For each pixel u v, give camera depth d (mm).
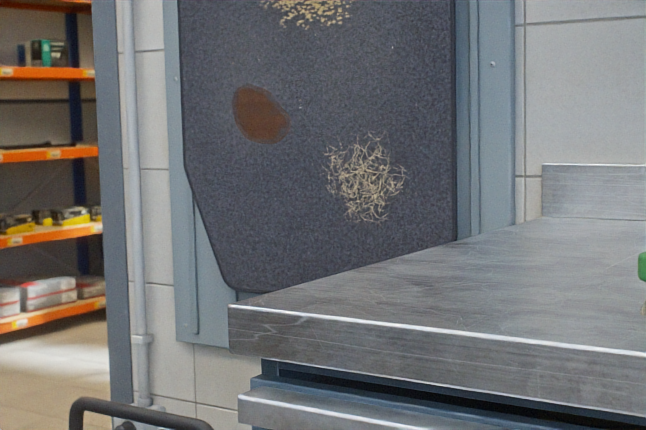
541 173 1314
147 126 1701
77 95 5326
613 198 1247
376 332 696
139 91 1703
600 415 649
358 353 707
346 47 1398
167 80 1635
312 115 1441
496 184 1327
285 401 739
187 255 1650
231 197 1542
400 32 1347
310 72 1436
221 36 1520
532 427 657
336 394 743
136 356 1773
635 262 920
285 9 1448
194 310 1646
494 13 1304
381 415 701
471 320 691
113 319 1787
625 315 695
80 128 5340
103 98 1744
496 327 668
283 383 771
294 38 1445
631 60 1233
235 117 1521
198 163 1572
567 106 1285
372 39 1373
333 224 1440
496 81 1312
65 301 4841
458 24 1334
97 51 1740
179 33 1565
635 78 1233
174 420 1470
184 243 1651
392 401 717
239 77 1509
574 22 1271
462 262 944
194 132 1570
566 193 1281
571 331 651
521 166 1329
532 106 1312
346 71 1402
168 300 1716
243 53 1500
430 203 1348
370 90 1383
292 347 739
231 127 1528
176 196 1650
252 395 757
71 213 4837
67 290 4858
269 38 1470
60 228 4757
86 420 3409
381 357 696
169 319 1719
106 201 1766
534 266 911
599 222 1226
